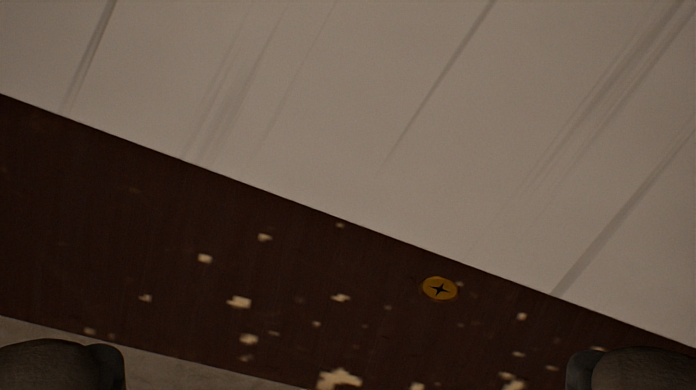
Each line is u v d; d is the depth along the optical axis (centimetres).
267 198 35.8
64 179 36.3
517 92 30.3
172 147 32.7
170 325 39.5
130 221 37.0
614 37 29.1
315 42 30.2
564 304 36.9
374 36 29.9
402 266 36.7
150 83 31.5
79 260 38.2
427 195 32.6
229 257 37.4
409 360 39.1
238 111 31.7
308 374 40.0
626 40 29.1
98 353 16.2
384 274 37.0
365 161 32.2
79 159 35.8
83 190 36.5
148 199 36.4
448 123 31.1
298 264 37.2
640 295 33.8
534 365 38.5
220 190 35.8
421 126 31.3
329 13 29.6
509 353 38.4
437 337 38.3
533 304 37.0
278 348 39.5
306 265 37.2
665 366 15.9
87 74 31.6
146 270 38.1
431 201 32.7
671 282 33.4
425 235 33.4
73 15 30.5
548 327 37.5
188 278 38.1
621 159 31.1
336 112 31.3
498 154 31.5
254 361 40.0
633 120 30.4
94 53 31.2
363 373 39.7
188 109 31.9
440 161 31.9
